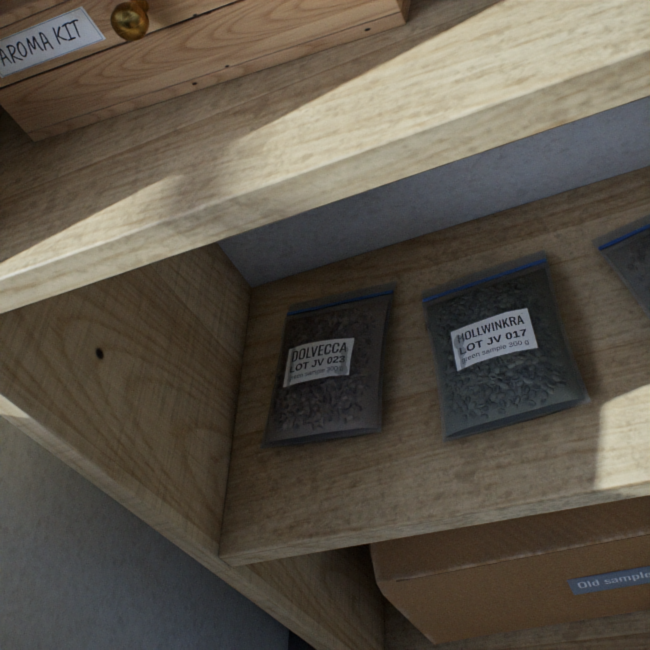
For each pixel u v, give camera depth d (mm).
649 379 639
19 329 561
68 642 759
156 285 742
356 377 739
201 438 745
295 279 905
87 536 820
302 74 439
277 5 427
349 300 833
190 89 482
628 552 799
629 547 791
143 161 458
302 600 847
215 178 412
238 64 462
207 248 855
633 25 340
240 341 870
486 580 850
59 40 470
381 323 785
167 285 760
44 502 777
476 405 667
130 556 875
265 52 452
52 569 764
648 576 838
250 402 817
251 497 742
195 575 978
